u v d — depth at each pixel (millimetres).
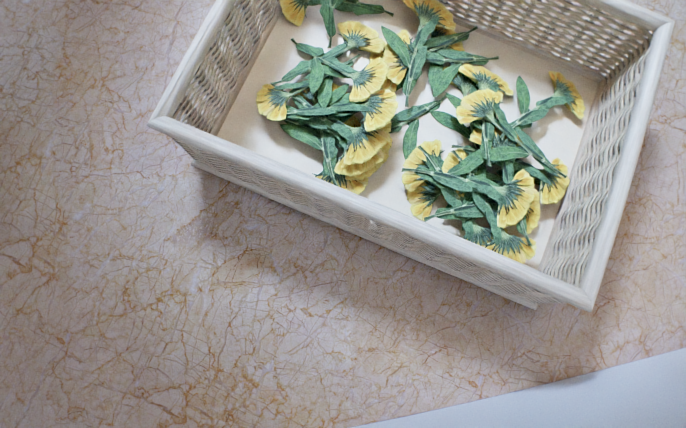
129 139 459
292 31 474
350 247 440
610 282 435
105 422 410
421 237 328
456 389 417
